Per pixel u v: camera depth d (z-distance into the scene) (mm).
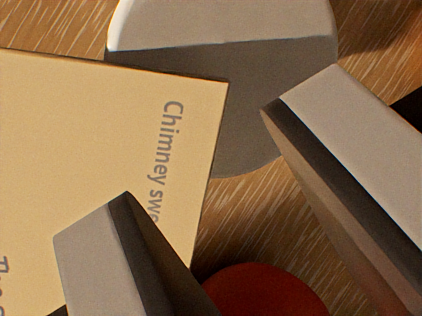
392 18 306
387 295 54
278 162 313
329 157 52
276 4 217
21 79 203
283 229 327
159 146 217
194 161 221
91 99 208
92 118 211
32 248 237
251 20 216
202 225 312
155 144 217
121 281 53
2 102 207
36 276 244
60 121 211
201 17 210
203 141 217
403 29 310
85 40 265
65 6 258
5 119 210
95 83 205
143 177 223
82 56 267
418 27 312
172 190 226
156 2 204
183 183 225
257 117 229
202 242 315
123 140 216
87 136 214
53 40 261
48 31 259
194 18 210
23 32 256
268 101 228
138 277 52
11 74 202
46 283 246
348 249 61
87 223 60
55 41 261
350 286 354
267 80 225
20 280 245
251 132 230
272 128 61
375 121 52
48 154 217
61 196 226
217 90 207
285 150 62
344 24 299
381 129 51
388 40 309
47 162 219
